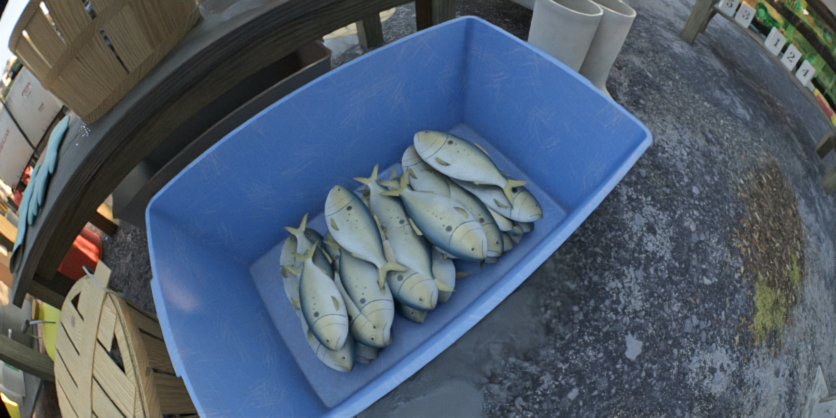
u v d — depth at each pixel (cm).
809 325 43.8
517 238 57.8
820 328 41.6
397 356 49.5
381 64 48.6
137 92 26.1
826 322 41.8
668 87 92.2
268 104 52.5
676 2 161.6
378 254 48.1
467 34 56.0
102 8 13.2
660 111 84.2
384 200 55.4
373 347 44.0
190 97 36.0
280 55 44.3
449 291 48.6
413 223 50.7
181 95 34.3
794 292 50.8
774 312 49.1
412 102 60.1
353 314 44.9
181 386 27.0
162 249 30.4
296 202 55.9
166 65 28.6
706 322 50.8
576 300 55.2
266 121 40.6
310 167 53.1
